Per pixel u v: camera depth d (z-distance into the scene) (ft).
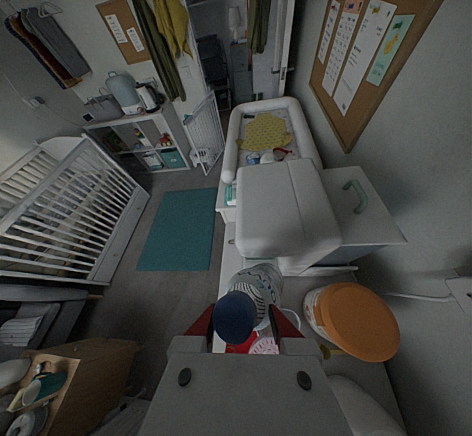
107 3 3.830
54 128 5.051
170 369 0.220
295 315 1.247
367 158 1.316
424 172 0.873
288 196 0.823
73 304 3.737
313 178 0.860
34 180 4.451
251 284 0.437
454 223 0.745
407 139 0.966
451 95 0.746
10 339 2.971
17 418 1.881
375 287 1.255
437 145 0.808
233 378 0.207
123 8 3.890
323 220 0.714
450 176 0.756
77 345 2.721
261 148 2.403
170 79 4.857
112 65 4.918
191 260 4.737
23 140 4.370
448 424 0.785
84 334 4.137
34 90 4.609
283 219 0.753
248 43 6.759
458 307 0.736
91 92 5.627
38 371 2.252
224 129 8.780
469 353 0.701
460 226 0.723
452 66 0.740
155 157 6.941
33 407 2.081
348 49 1.485
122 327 4.072
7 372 2.127
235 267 1.670
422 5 0.830
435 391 0.840
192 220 5.574
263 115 2.933
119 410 2.704
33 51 4.213
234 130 2.584
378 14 1.117
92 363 2.486
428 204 0.856
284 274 1.396
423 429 0.906
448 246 0.770
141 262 4.994
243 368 0.219
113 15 3.998
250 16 6.088
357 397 0.861
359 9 1.316
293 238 0.697
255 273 0.488
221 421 0.168
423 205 0.882
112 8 3.901
